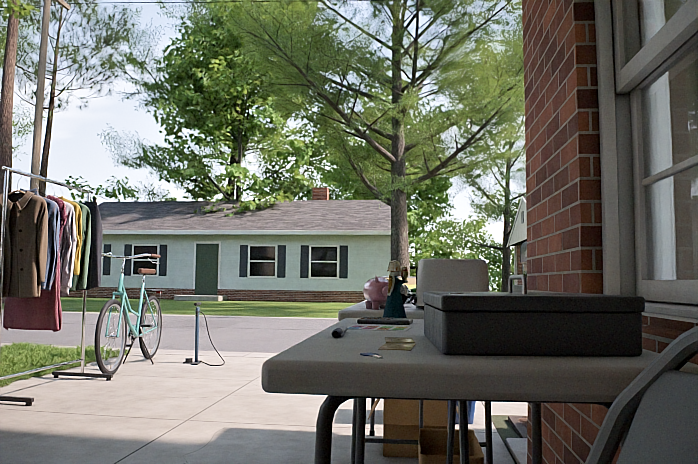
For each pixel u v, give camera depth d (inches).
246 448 114.71
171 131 1101.98
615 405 22.37
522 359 31.30
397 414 108.74
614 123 65.39
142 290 228.92
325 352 33.75
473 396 28.94
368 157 748.77
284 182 1137.89
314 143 1189.31
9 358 215.42
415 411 108.80
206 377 197.83
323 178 1652.06
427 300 41.32
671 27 50.82
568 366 28.83
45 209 154.78
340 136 696.92
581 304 32.62
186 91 1093.91
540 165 87.73
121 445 114.43
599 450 21.97
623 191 65.19
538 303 32.72
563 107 73.76
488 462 83.15
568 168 71.52
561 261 74.96
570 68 70.17
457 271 84.40
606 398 28.20
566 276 72.41
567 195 72.03
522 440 117.43
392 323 56.01
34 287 152.79
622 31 64.69
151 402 155.67
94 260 183.57
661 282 57.16
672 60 55.36
